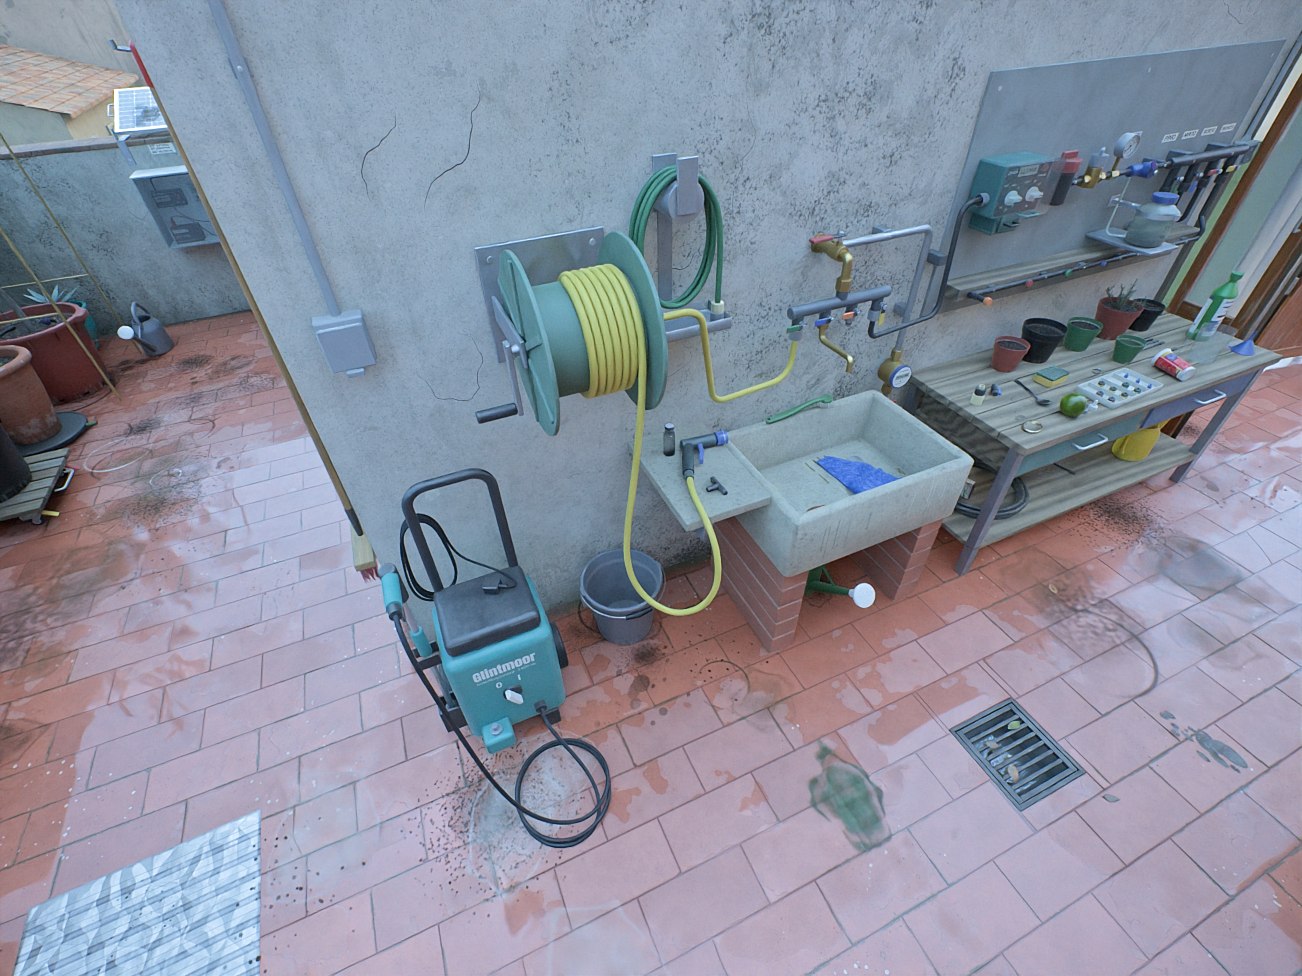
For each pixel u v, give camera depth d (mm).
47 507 2624
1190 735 1719
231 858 1546
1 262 3511
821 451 2051
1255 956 1338
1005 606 2079
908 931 1390
